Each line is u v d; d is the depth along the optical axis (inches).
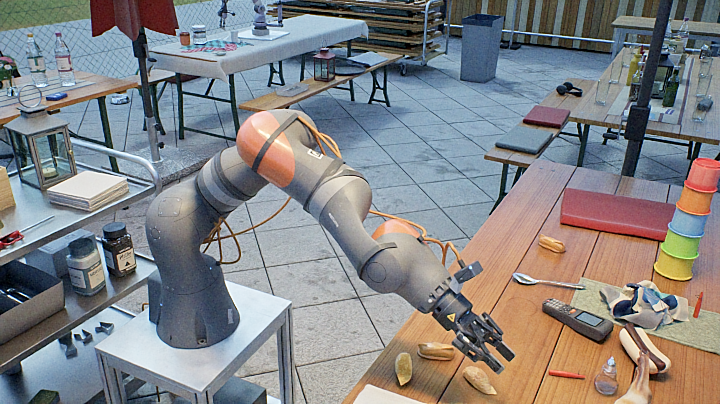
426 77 273.45
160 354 63.62
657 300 56.76
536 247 71.26
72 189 70.71
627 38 320.92
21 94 127.46
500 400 48.34
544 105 168.22
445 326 45.45
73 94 128.50
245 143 49.30
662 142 185.83
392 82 263.96
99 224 138.11
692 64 167.04
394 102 234.93
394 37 270.99
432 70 286.57
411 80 267.89
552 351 54.08
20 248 60.39
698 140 110.07
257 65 175.78
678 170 174.75
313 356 97.73
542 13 337.53
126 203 71.34
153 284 66.74
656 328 57.06
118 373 66.70
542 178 90.57
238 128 177.84
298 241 132.42
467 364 52.21
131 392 80.84
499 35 266.45
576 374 50.64
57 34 130.33
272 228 137.82
